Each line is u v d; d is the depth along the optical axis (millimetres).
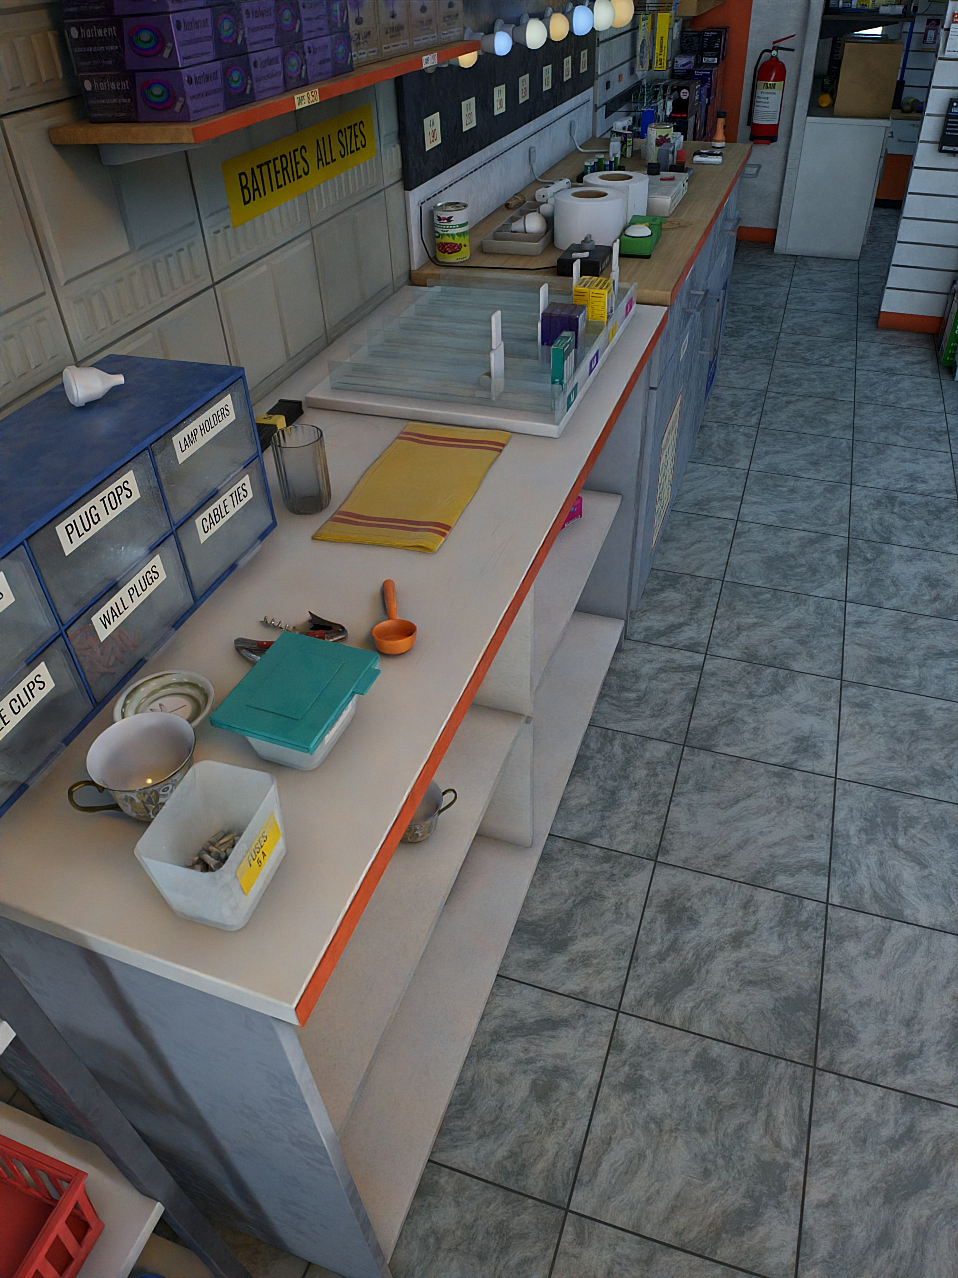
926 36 5112
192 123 883
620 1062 1442
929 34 5076
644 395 1808
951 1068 1405
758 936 1612
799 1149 1322
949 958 1558
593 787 1905
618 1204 1275
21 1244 803
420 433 1284
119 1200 838
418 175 1763
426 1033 1383
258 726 746
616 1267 1211
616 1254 1224
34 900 692
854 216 4586
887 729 2004
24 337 950
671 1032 1478
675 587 2452
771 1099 1384
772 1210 1258
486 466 1205
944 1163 1293
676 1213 1262
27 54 871
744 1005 1509
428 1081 1324
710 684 2143
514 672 1379
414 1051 1361
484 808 1294
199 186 1176
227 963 645
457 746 1383
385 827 739
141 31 846
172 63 857
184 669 905
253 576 1030
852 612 2339
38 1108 1197
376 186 1649
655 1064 1437
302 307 1482
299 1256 1229
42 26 883
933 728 2000
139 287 1104
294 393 1429
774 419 3235
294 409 1344
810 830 1793
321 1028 1034
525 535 1076
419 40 1357
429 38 1385
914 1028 1461
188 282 1196
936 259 3671
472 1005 1418
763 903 1666
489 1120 1378
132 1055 852
